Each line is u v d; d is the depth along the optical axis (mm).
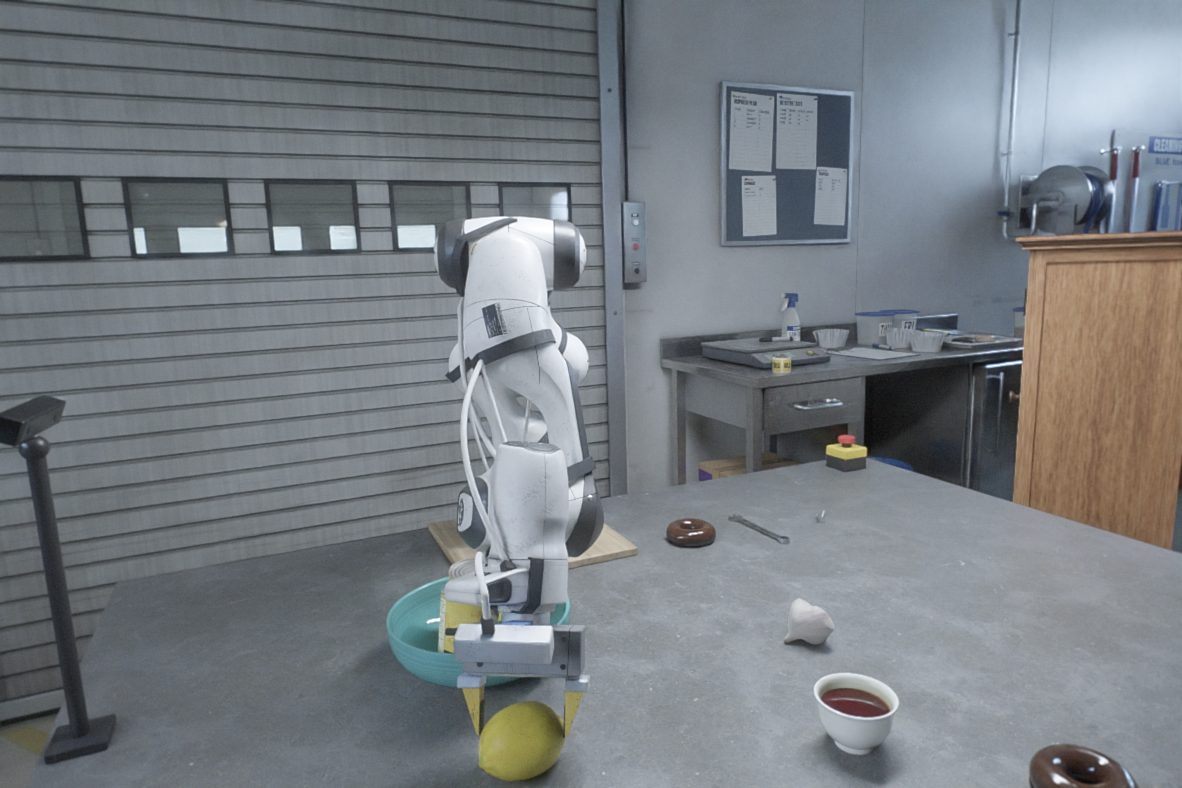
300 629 1119
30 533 2155
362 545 1449
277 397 2391
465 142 2514
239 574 1330
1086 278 1651
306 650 1057
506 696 929
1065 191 3557
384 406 2527
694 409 2900
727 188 3007
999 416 2925
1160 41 4042
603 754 815
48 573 819
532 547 785
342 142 2354
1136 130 4065
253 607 1198
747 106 2991
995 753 796
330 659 1031
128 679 996
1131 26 3926
